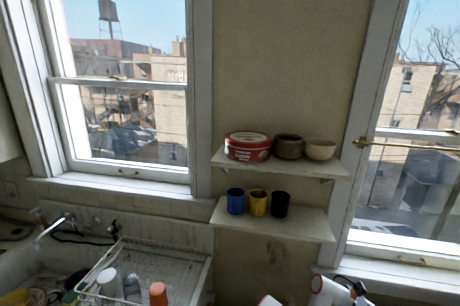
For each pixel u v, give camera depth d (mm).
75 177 1264
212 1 815
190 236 1177
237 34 854
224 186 1087
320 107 890
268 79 888
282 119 931
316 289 880
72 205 1258
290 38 828
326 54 825
